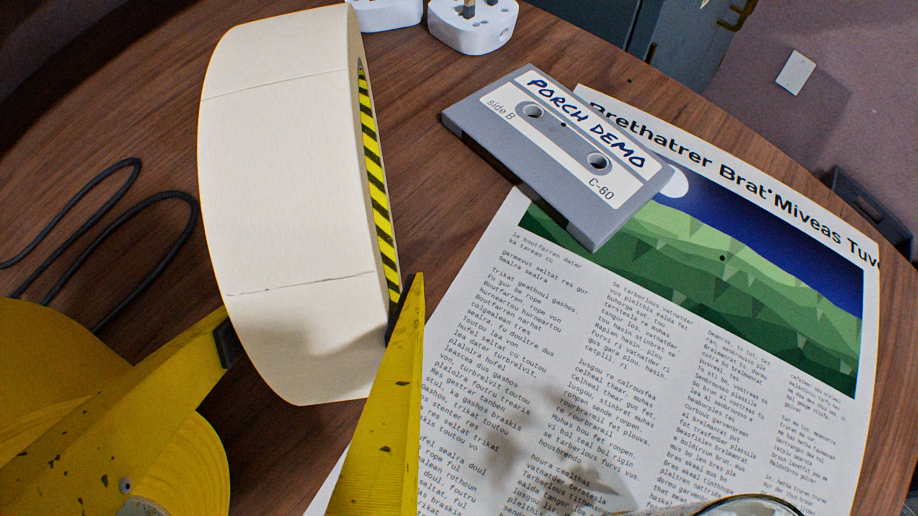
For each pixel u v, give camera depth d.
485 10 0.241
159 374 0.061
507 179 0.203
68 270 0.172
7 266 0.169
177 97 0.236
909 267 0.183
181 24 0.281
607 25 0.325
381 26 0.257
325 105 0.074
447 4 0.244
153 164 0.209
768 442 0.144
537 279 0.179
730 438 0.146
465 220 0.192
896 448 0.134
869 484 0.129
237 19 0.278
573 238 0.188
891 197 0.850
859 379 0.153
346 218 0.074
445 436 0.149
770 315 0.171
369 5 0.244
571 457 0.145
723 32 0.673
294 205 0.073
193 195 0.199
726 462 0.141
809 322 0.168
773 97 0.980
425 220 0.192
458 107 0.213
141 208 0.193
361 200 0.074
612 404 0.154
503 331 0.168
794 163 0.217
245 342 0.080
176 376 0.065
